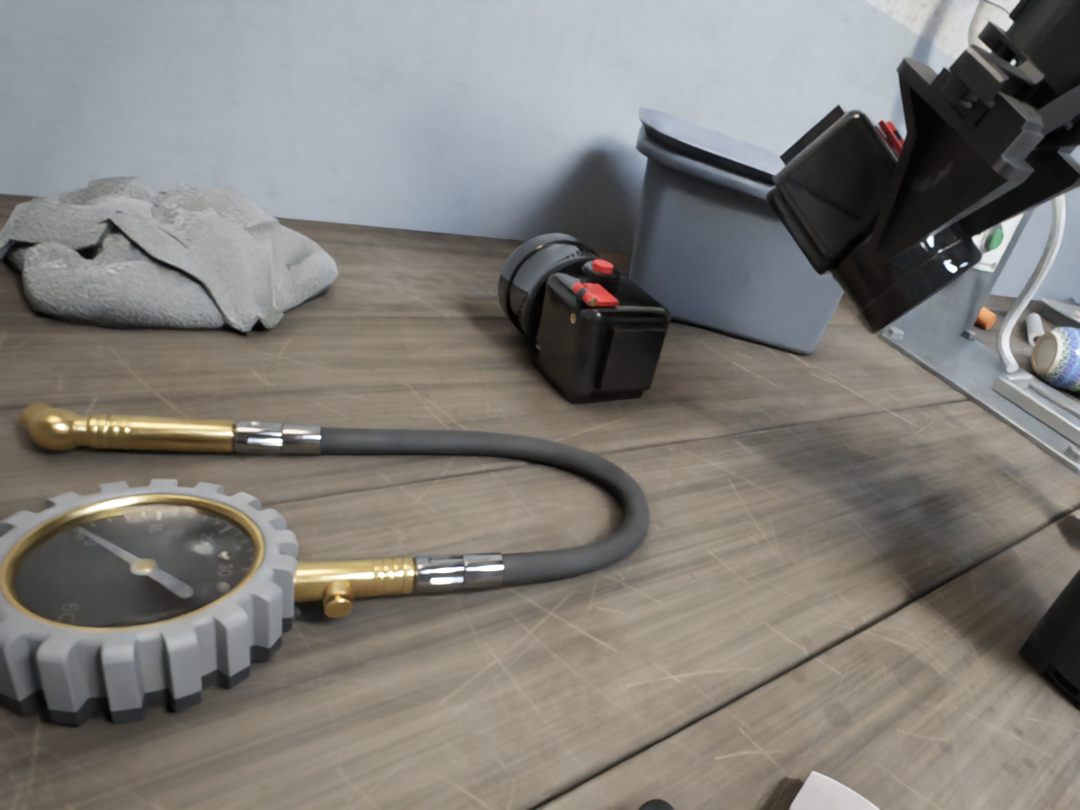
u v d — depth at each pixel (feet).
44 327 0.865
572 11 1.578
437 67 1.460
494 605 0.771
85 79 1.096
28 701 0.486
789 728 0.780
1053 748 0.911
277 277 1.082
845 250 1.025
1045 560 1.374
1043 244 4.171
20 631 0.460
